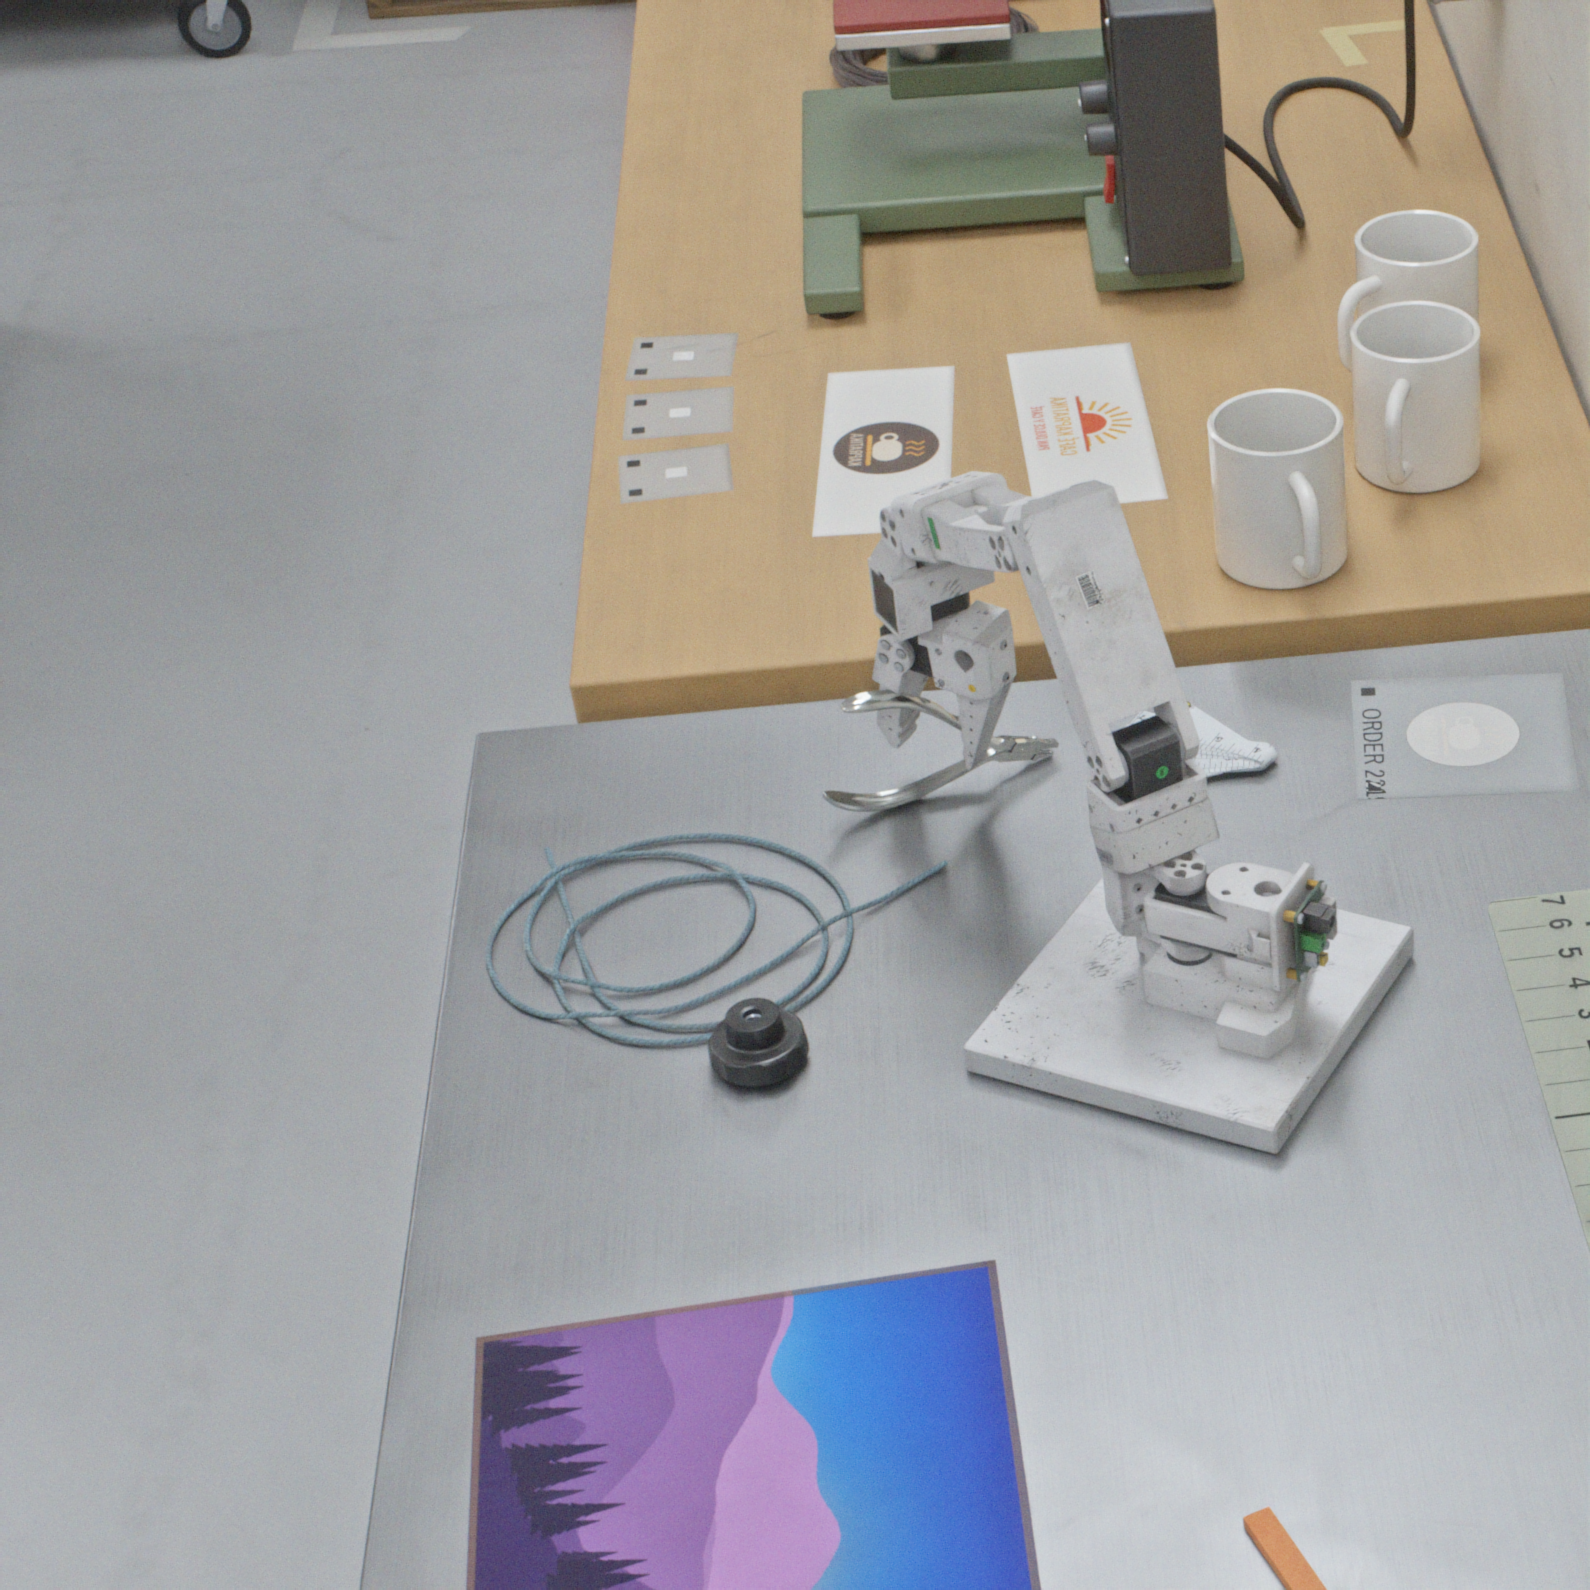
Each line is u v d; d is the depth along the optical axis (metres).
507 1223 1.537
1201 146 2.179
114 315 4.092
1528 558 2.005
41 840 3.224
